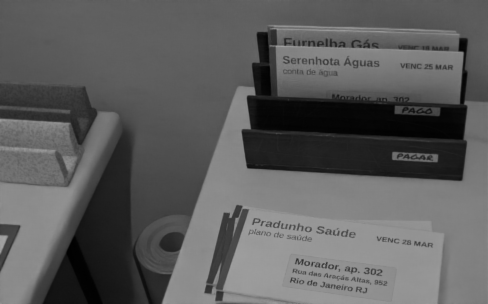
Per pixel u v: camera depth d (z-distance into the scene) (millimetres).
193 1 975
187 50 1034
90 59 1084
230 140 951
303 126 905
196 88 1079
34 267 917
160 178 1233
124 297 1512
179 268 818
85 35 1054
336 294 759
